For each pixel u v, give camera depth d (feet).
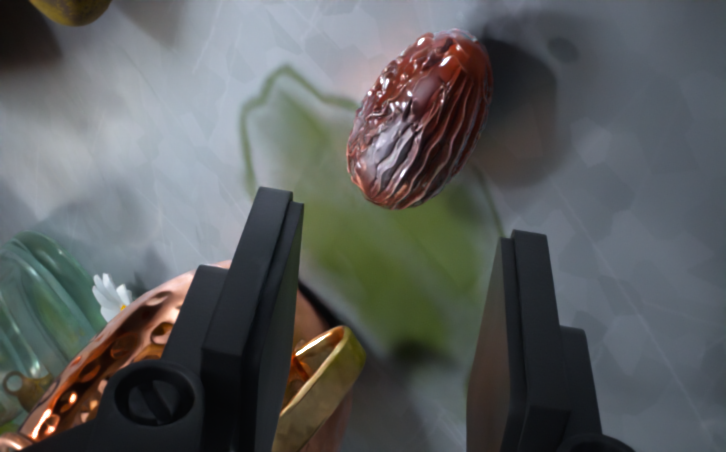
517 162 0.677
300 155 0.851
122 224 1.204
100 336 0.900
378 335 0.929
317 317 0.947
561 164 0.649
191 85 0.914
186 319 0.404
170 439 0.317
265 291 0.389
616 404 0.743
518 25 0.609
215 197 1.000
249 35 0.809
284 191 0.451
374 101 0.644
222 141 0.931
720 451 0.689
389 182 0.663
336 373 0.792
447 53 0.590
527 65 0.622
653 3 0.531
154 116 0.997
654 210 0.613
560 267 0.704
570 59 0.595
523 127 0.655
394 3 0.674
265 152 0.890
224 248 1.048
